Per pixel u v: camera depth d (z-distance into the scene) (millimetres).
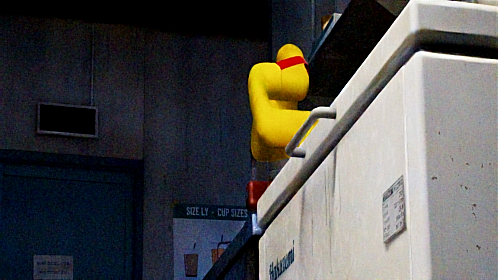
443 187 1925
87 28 6932
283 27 5208
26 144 6699
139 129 6880
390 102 2068
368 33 3632
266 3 7245
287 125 3341
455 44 1997
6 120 6700
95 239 6718
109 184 6805
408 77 1991
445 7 1996
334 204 2333
